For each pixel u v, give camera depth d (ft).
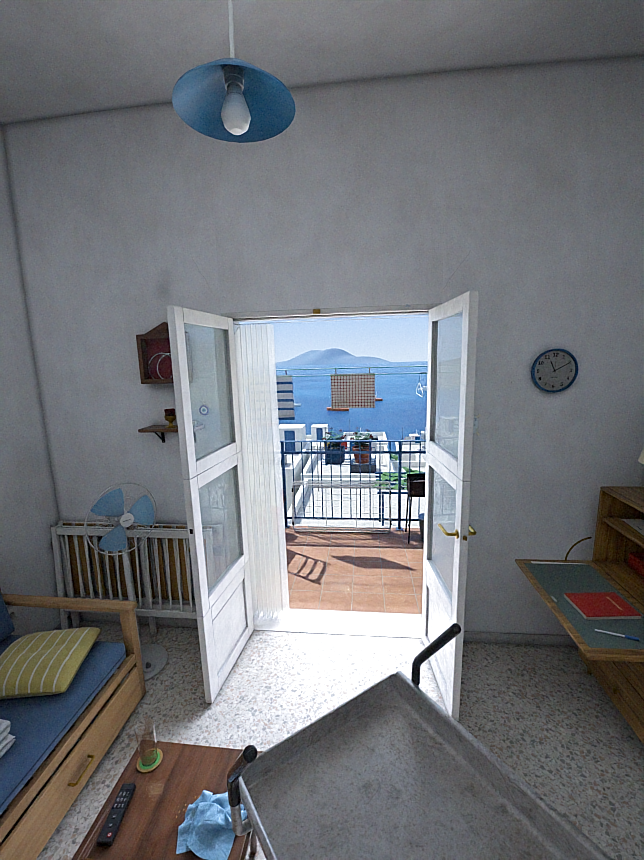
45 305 7.929
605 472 7.286
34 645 5.961
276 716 6.583
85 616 9.203
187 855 3.606
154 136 7.095
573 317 6.864
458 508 5.777
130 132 7.128
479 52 5.981
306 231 7.106
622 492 6.376
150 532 7.640
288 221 7.109
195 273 7.470
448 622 6.387
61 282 7.802
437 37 5.680
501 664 7.549
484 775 3.373
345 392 12.803
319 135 6.788
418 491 12.326
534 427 7.284
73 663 5.768
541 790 5.272
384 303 7.184
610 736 5.990
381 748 3.718
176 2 4.979
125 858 3.585
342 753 3.682
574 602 5.695
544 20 5.389
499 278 6.886
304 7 5.127
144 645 8.286
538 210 6.618
